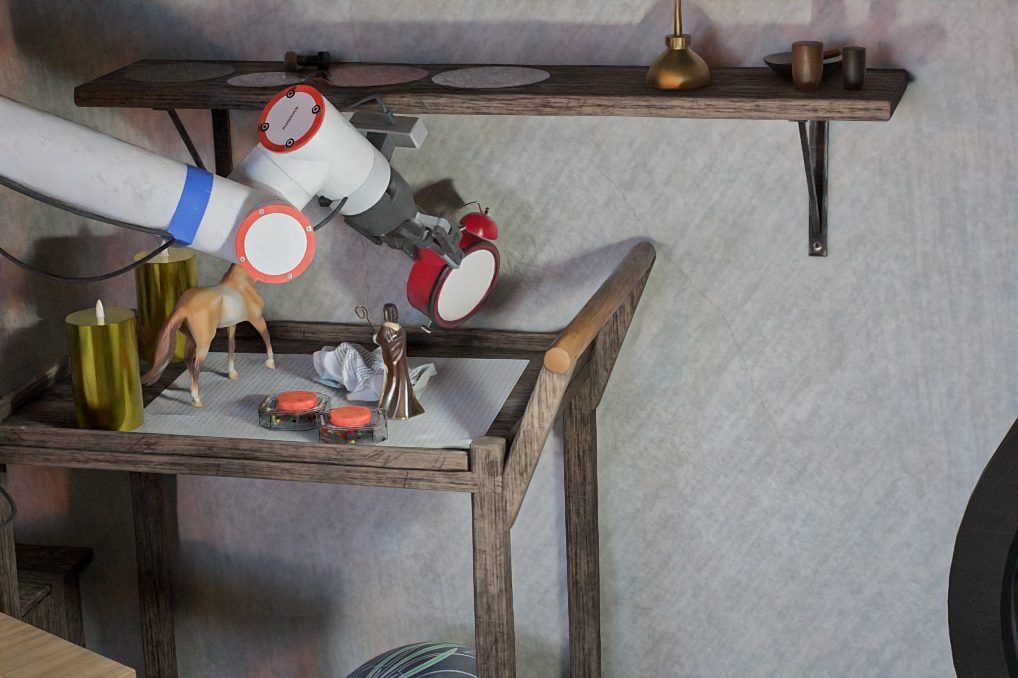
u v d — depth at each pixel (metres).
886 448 2.711
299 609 2.982
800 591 2.792
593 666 2.804
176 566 3.012
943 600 2.747
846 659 2.802
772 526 2.777
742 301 2.705
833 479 2.739
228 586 3.000
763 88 2.483
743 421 2.748
